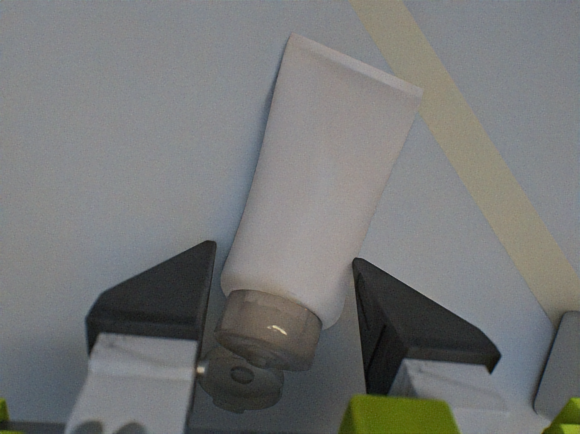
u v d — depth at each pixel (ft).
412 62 0.796
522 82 0.822
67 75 0.711
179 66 0.737
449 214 0.769
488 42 0.824
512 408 0.740
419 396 0.343
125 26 0.734
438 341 0.381
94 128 0.706
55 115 0.700
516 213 0.786
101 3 0.733
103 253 0.683
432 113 0.789
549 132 0.817
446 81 0.801
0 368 0.643
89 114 0.707
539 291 0.773
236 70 0.750
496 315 0.757
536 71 0.830
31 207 0.677
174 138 0.721
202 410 0.673
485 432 0.357
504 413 0.345
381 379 0.415
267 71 0.757
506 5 0.839
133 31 0.735
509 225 0.781
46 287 0.666
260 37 0.764
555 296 0.776
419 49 0.801
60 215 0.682
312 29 0.779
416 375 0.361
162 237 0.698
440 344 0.378
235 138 0.735
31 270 0.666
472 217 0.774
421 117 0.785
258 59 0.758
